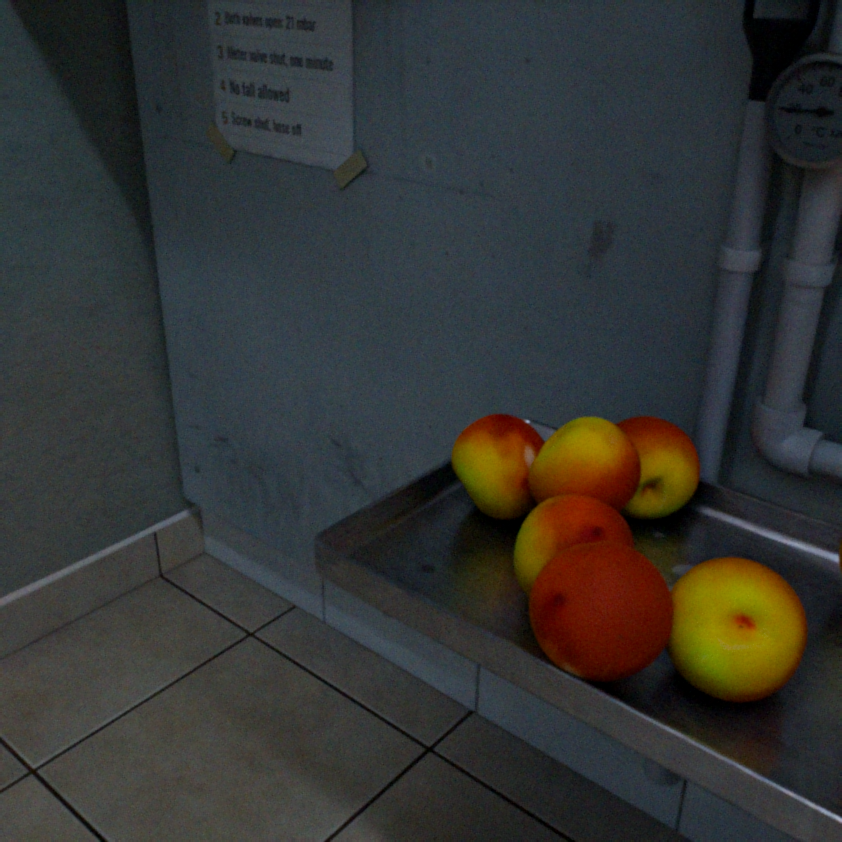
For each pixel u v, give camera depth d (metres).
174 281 1.120
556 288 0.763
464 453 0.626
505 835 0.913
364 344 0.937
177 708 1.066
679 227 0.675
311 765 0.991
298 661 1.141
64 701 1.074
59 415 1.108
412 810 0.939
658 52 0.643
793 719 0.480
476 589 0.579
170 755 1.001
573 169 0.716
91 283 1.090
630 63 0.659
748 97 0.574
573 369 0.778
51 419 1.101
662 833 0.917
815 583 0.589
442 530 0.640
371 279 0.900
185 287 1.109
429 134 0.796
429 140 0.798
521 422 0.635
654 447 0.619
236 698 1.081
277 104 0.902
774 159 0.616
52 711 1.059
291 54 0.868
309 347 0.995
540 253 0.762
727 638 0.465
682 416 0.725
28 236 1.014
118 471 1.198
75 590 1.193
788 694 0.497
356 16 0.806
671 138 0.657
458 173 0.790
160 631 1.190
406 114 0.805
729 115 0.626
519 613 0.557
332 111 0.858
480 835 0.913
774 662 0.459
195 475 1.238
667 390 0.726
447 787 0.966
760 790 0.419
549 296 0.770
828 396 0.645
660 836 0.914
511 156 0.749
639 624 0.458
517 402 0.830
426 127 0.796
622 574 0.463
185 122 1.007
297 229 0.946
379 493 0.999
